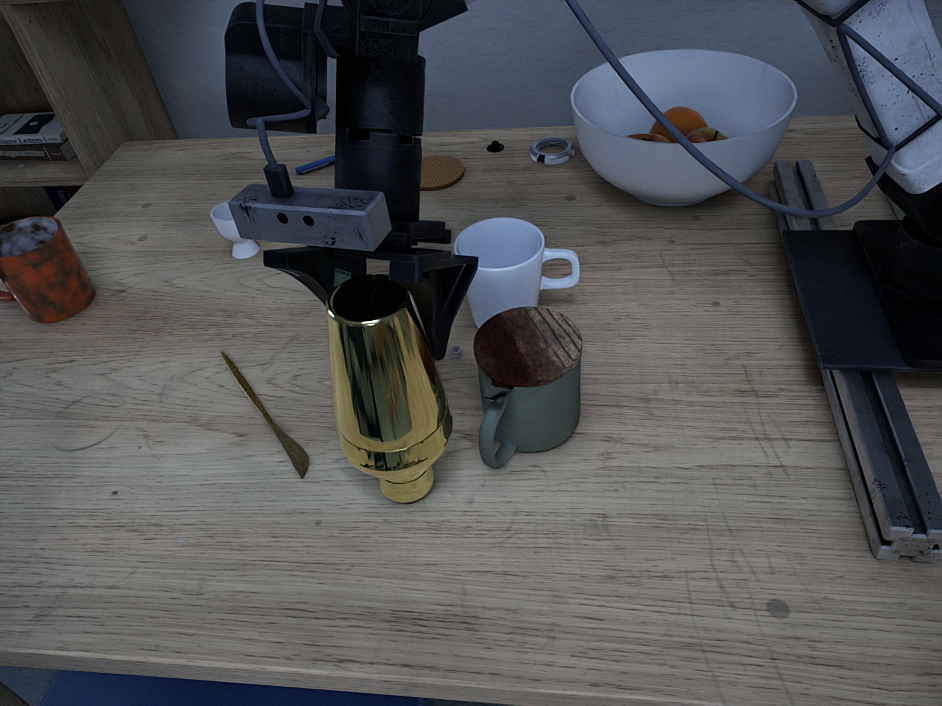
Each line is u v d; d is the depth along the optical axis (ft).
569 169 3.166
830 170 2.957
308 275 1.595
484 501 1.951
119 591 1.861
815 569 1.723
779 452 1.975
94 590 1.871
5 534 2.028
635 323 2.406
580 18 1.192
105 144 4.571
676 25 4.444
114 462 2.182
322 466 2.093
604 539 1.833
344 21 1.445
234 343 2.530
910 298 2.064
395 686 1.656
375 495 2.000
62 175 4.595
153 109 5.072
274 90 1.435
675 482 1.936
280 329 2.562
